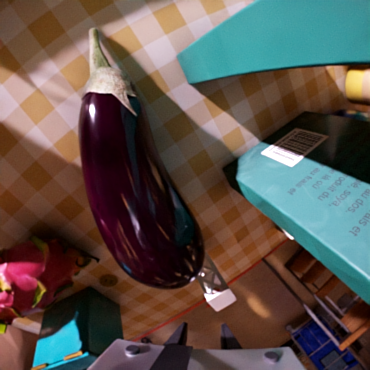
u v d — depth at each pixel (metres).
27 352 0.218
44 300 0.144
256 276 1.819
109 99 0.115
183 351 0.064
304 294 2.785
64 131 0.155
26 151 0.149
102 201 0.119
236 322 2.276
